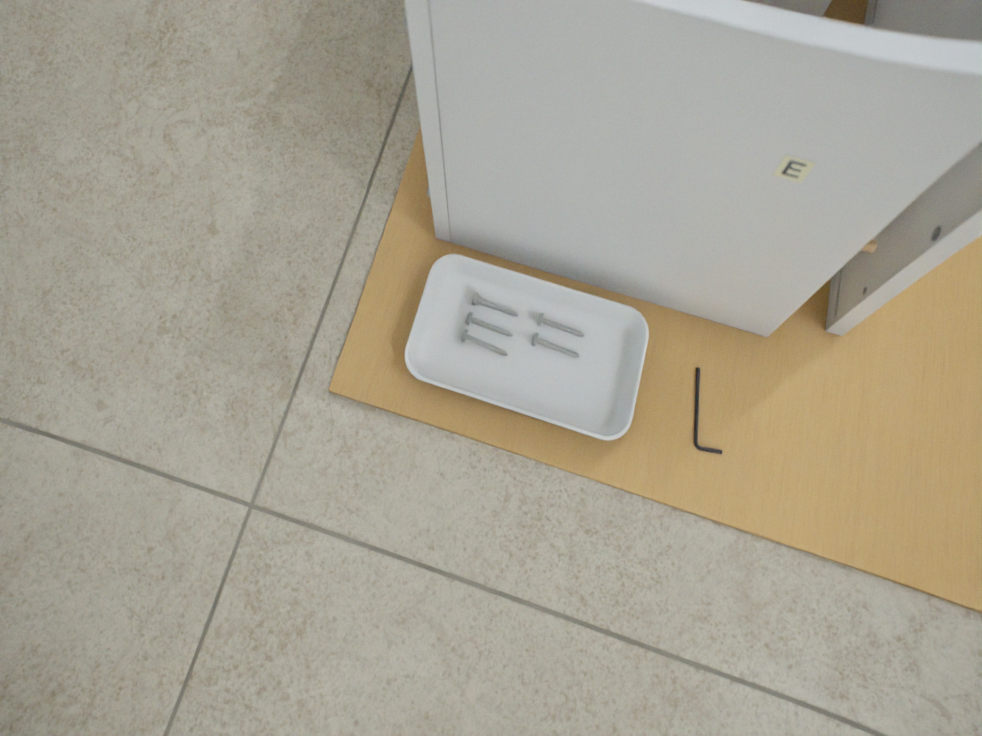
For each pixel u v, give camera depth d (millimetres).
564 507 525
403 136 632
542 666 489
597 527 520
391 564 511
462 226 559
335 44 665
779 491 525
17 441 540
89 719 479
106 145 627
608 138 408
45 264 589
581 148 423
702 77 345
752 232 445
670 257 502
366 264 590
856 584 508
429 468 534
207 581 507
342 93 647
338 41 666
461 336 561
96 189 612
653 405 546
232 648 493
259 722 478
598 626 499
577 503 526
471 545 516
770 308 522
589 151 424
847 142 353
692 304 554
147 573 509
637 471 529
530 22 349
